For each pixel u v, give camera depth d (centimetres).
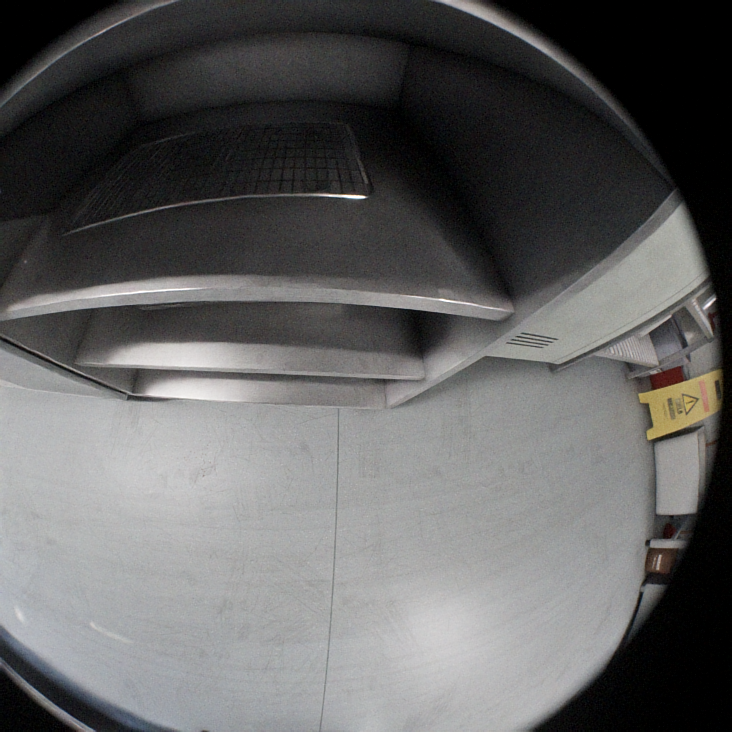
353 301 18.5
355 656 42.3
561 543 48.6
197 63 26.5
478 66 11.5
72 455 59.5
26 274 19.7
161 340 37.2
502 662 35.6
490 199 18.0
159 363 35.8
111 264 18.9
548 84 5.0
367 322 38.2
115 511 54.8
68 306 18.5
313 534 54.8
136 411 64.9
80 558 48.5
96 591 45.4
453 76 16.1
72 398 65.9
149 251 19.2
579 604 37.9
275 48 25.4
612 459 56.4
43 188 21.5
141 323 38.4
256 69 29.8
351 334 37.4
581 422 62.5
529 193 13.0
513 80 8.7
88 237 20.8
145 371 56.7
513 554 49.7
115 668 35.3
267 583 50.2
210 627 45.0
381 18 5.2
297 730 31.2
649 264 16.9
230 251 18.7
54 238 21.7
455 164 22.4
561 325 42.5
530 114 9.3
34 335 26.9
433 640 42.6
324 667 41.2
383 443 62.4
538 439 61.4
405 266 18.2
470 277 18.1
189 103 35.5
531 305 15.2
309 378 56.1
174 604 46.8
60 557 47.6
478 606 45.2
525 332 48.5
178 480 58.7
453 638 42.2
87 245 20.3
